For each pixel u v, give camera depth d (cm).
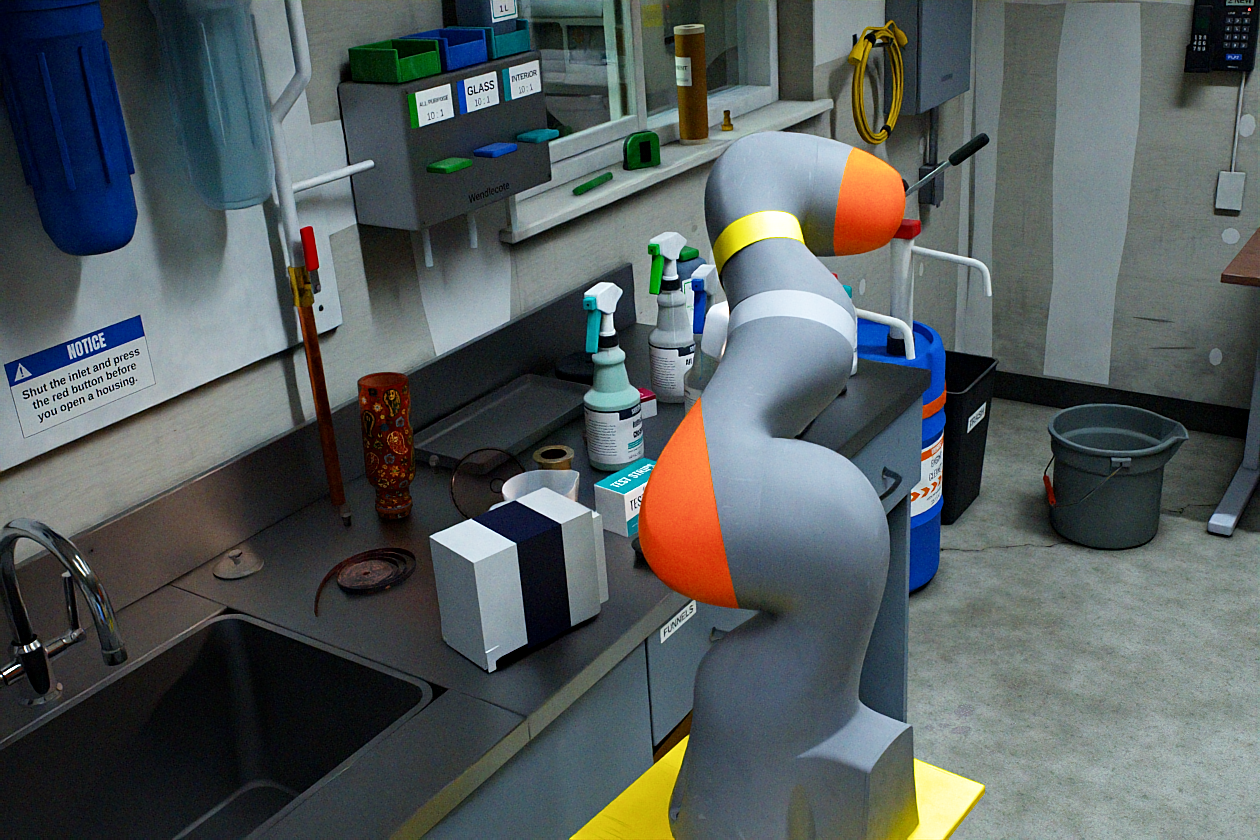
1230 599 329.6
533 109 219.7
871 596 127.7
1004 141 419.5
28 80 147.8
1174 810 262.0
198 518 191.5
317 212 199.8
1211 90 380.4
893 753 133.1
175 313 181.8
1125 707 293.0
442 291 228.7
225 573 189.3
